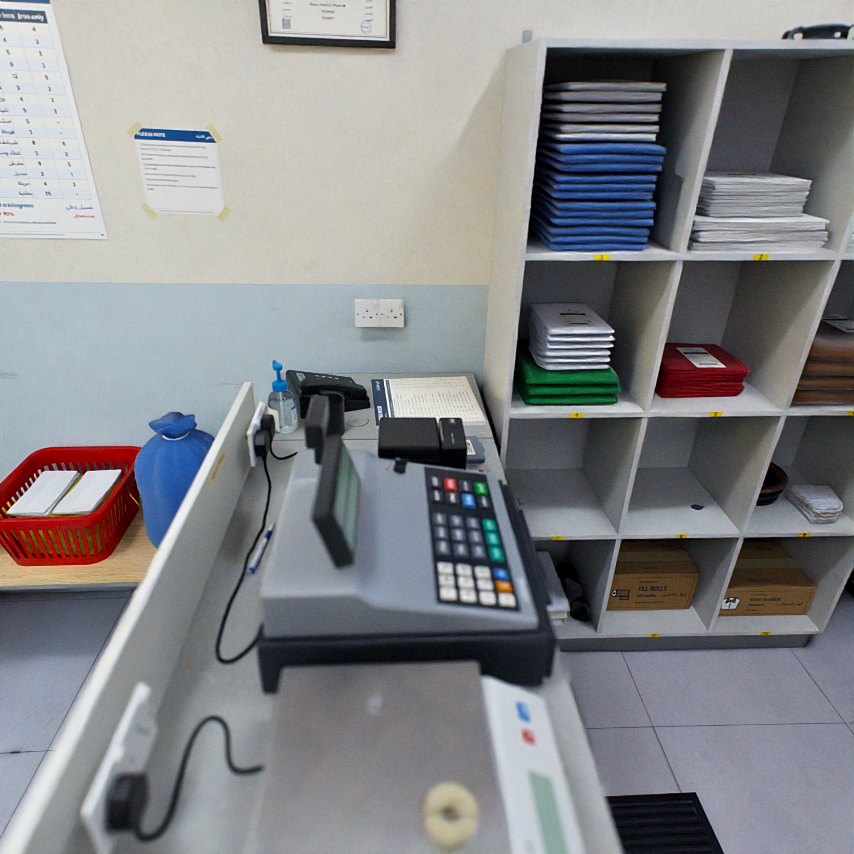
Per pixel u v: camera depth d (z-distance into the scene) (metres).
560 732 0.839
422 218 1.724
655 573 2.044
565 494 2.006
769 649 2.131
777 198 1.443
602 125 1.368
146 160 1.618
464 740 0.718
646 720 1.877
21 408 1.945
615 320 1.823
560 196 1.370
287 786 0.668
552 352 1.599
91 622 2.186
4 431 1.981
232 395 1.959
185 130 1.589
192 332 1.852
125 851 0.704
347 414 1.664
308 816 0.641
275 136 1.607
